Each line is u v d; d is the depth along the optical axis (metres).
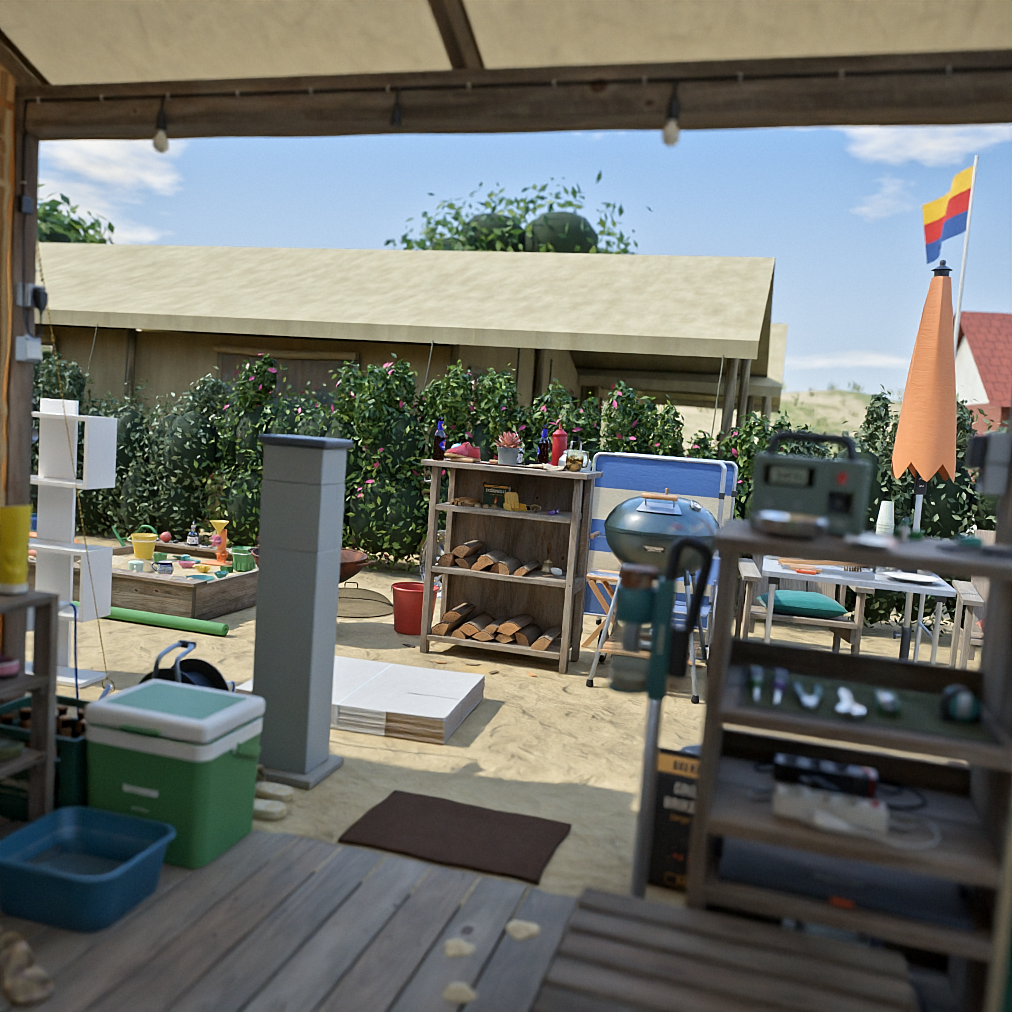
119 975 1.973
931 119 2.078
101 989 1.922
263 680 3.075
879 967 1.630
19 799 2.583
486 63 2.424
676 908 1.782
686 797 2.498
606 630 4.480
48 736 2.475
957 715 1.796
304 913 2.270
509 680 4.482
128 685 3.974
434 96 2.319
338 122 2.417
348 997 1.956
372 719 3.565
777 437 1.981
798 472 1.906
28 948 2.045
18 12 2.554
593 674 4.473
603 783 3.268
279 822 2.764
